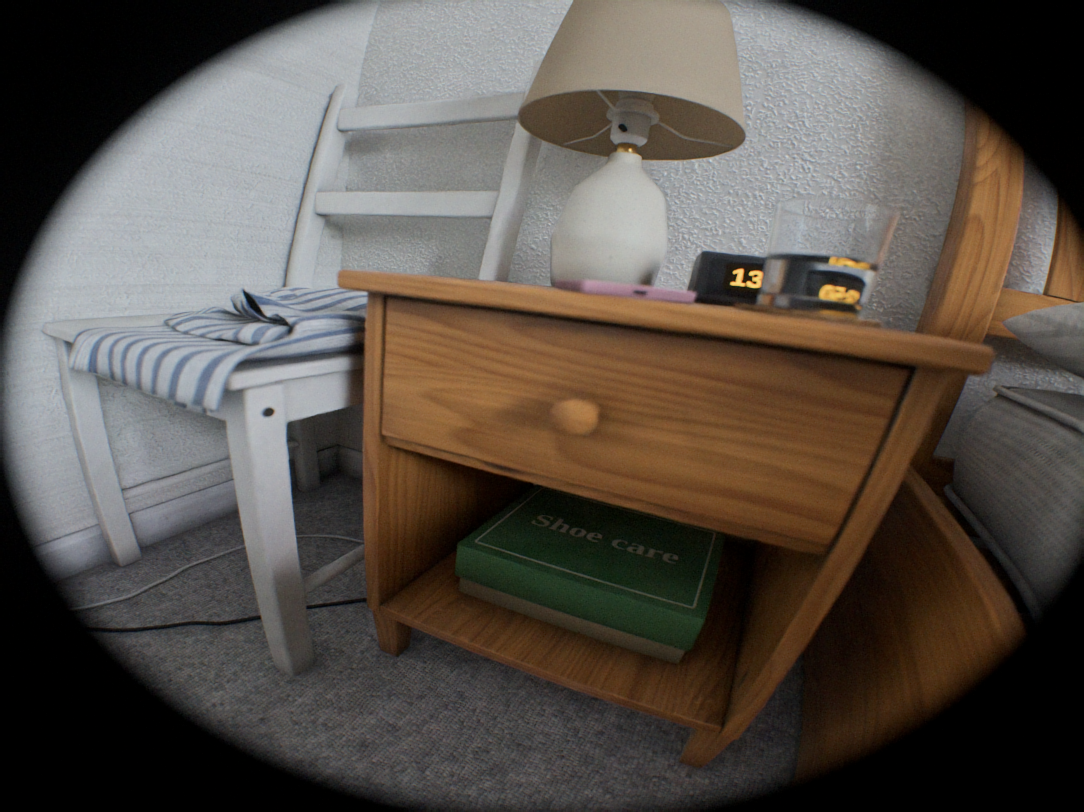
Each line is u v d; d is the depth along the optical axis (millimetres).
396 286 338
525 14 622
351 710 442
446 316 355
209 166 600
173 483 658
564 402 306
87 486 554
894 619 363
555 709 479
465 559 505
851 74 502
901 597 369
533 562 484
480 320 344
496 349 346
